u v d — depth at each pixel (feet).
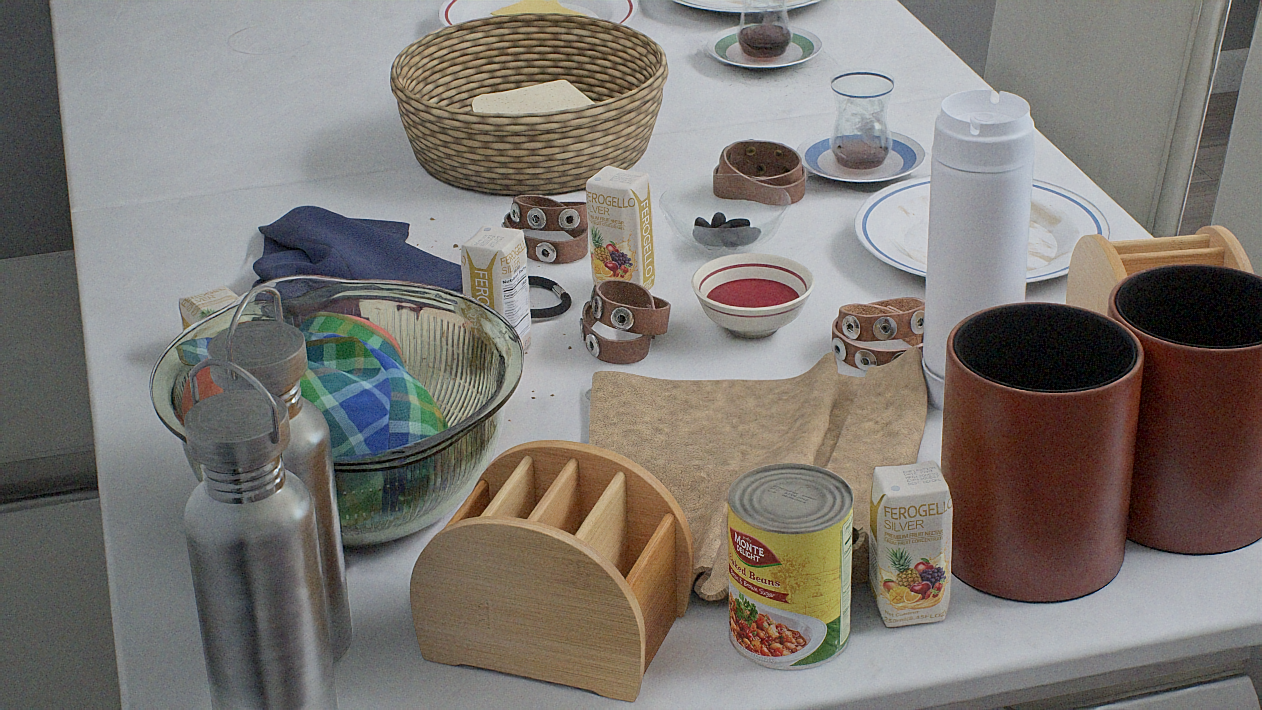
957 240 5.058
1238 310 4.843
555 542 4.240
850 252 6.059
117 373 5.583
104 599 6.382
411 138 6.529
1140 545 4.795
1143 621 4.556
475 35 6.914
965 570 4.664
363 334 5.025
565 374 5.515
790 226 6.210
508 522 4.267
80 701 5.986
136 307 5.892
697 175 6.525
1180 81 7.488
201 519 4.006
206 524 3.997
